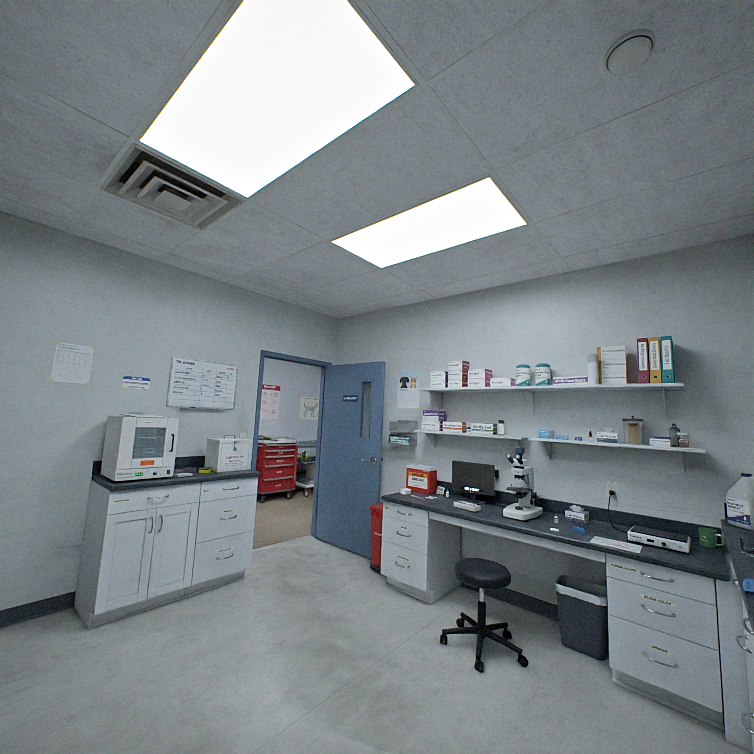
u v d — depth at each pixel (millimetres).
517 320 3190
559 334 2952
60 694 1815
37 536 2484
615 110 1433
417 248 2663
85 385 2718
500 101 1417
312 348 4377
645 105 1405
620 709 1883
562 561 2729
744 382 2230
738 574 1364
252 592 2925
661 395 2482
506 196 2003
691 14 1091
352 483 3977
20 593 2409
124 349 2917
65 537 2593
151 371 3056
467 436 3363
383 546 3129
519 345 3152
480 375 3181
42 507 2509
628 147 1619
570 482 2774
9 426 2406
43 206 2329
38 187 2125
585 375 2795
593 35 1162
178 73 1357
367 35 1191
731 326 2297
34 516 2477
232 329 3618
